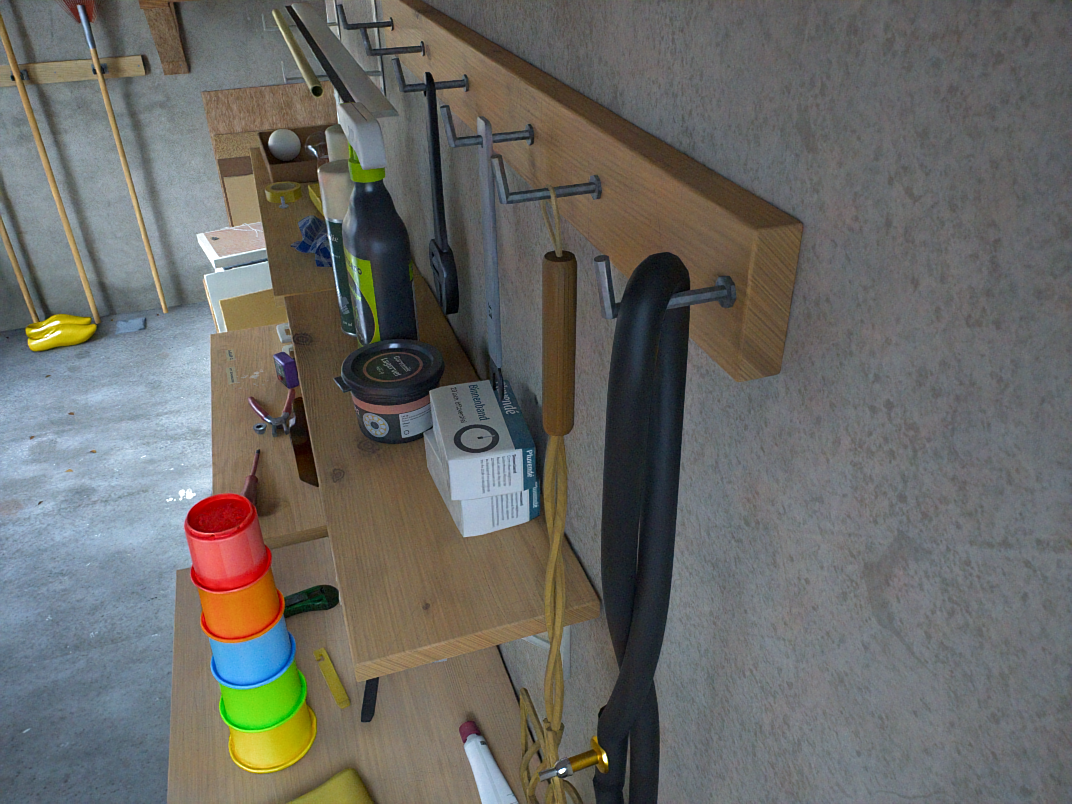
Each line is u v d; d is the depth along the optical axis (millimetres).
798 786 395
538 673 915
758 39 316
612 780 496
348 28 903
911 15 243
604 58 453
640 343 303
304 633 1148
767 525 378
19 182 3631
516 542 690
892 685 311
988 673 262
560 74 520
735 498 402
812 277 312
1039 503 232
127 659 2261
